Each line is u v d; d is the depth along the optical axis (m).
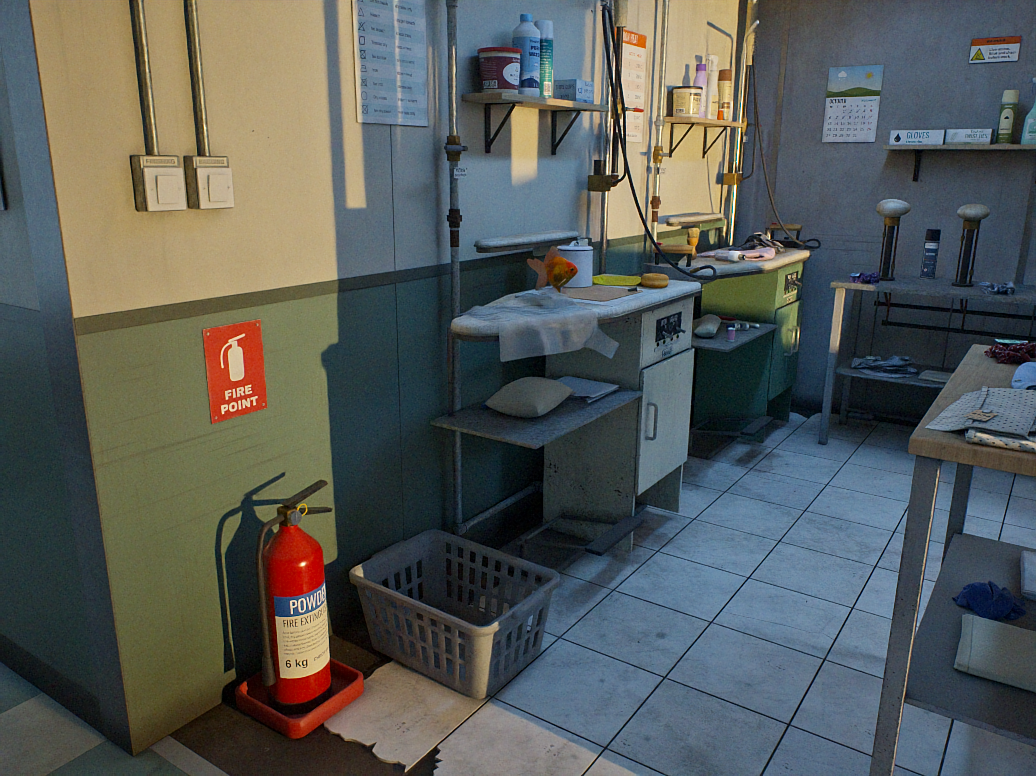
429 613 2.036
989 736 1.954
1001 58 3.713
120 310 1.670
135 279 1.686
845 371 3.886
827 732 1.963
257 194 1.901
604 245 3.143
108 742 1.907
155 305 1.732
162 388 1.776
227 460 1.948
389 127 2.220
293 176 1.978
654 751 1.894
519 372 2.951
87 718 1.961
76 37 1.516
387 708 2.035
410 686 2.121
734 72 4.190
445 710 2.030
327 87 2.022
